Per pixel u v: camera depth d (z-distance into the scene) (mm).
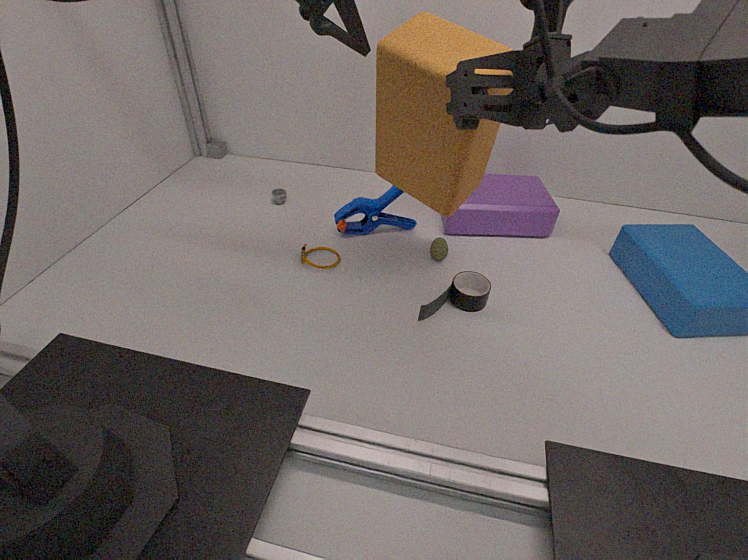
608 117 862
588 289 741
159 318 658
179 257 779
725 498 420
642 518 405
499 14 790
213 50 960
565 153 931
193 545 378
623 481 433
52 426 377
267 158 1222
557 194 998
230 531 388
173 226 858
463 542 427
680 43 230
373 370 593
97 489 351
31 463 297
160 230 846
